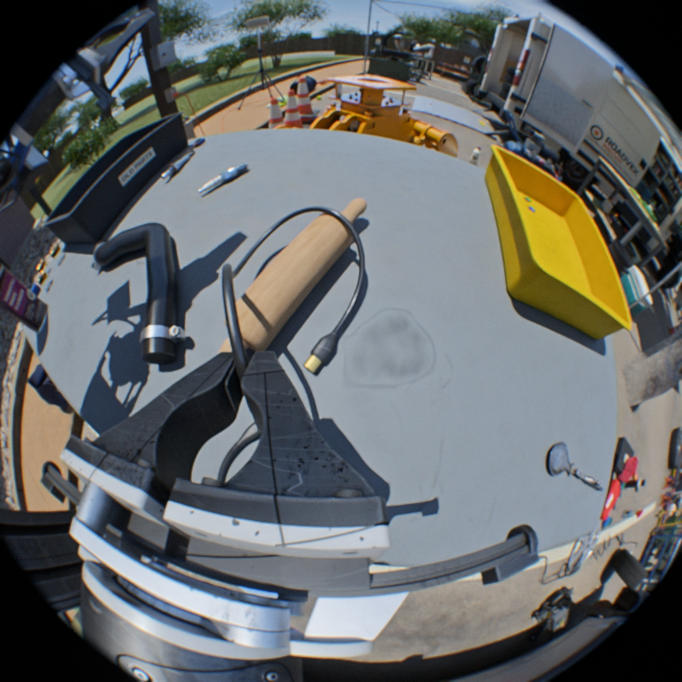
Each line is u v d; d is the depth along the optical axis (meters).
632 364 0.915
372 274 0.238
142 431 0.056
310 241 0.197
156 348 0.170
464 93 3.677
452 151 1.063
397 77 2.958
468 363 0.210
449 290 0.236
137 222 0.270
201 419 0.079
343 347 0.211
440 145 0.945
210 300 0.222
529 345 0.219
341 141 0.343
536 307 0.230
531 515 0.155
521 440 0.185
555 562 0.582
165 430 0.061
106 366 0.191
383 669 0.361
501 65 1.386
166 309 0.188
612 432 0.180
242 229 0.256
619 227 1.189
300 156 0.318
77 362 0.188
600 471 0.163
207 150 0.345
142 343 0.173
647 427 0.826
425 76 3.890
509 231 0.238
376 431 0.188
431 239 0.260
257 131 0.368
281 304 0.184
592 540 0.559
